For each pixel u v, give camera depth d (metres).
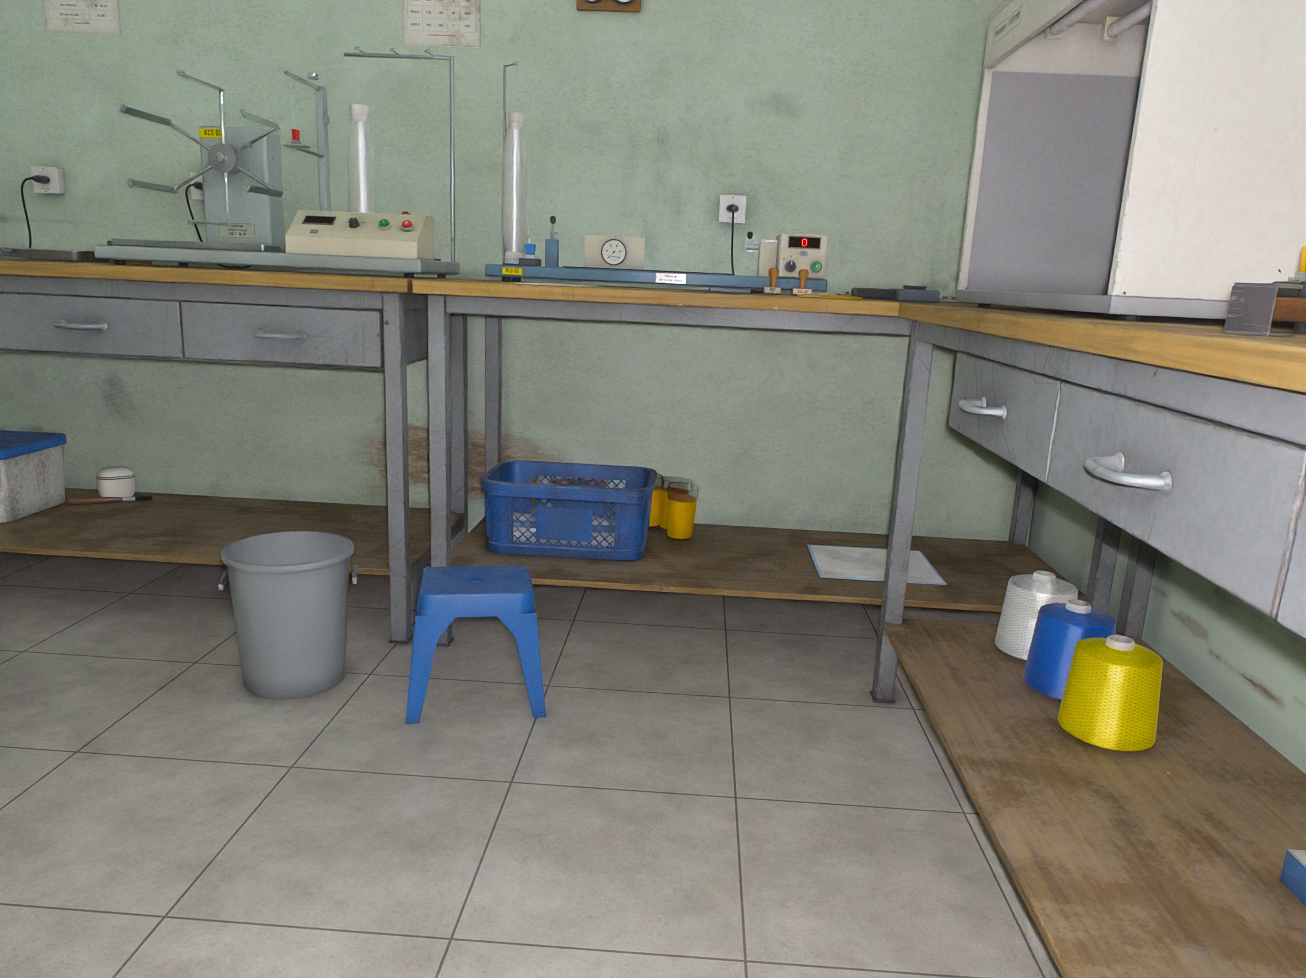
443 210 2.564
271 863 1.377
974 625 1.978
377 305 2.024
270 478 2.774
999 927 1.311
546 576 2.169
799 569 2.313
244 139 2.359
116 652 2.081
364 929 1.249
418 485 2.755
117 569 2.630
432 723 1.825
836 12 2.396
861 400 2.629
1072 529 2.404
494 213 2.559
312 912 1.277
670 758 1.733
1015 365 1.247
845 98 2.444
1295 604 0.642
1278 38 1.045
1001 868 1.446
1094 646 1.475
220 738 1.729
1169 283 1.113
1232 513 0.723
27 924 1.227
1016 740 1.475
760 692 2.031
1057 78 1.697
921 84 2.426
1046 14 1.395
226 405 2.728
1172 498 0.815
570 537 2.303
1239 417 0.724
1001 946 1.272
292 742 1.727
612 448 2.699
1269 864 1.176
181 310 2.047
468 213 2.563
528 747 1.750
